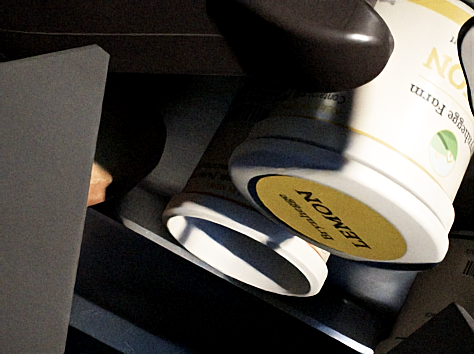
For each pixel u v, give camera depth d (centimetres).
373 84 34.4
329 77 13.5
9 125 7.2
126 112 49.7
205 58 14.8
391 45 13.2
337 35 12.9
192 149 57.3
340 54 13.0
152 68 15.4
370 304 66.3
